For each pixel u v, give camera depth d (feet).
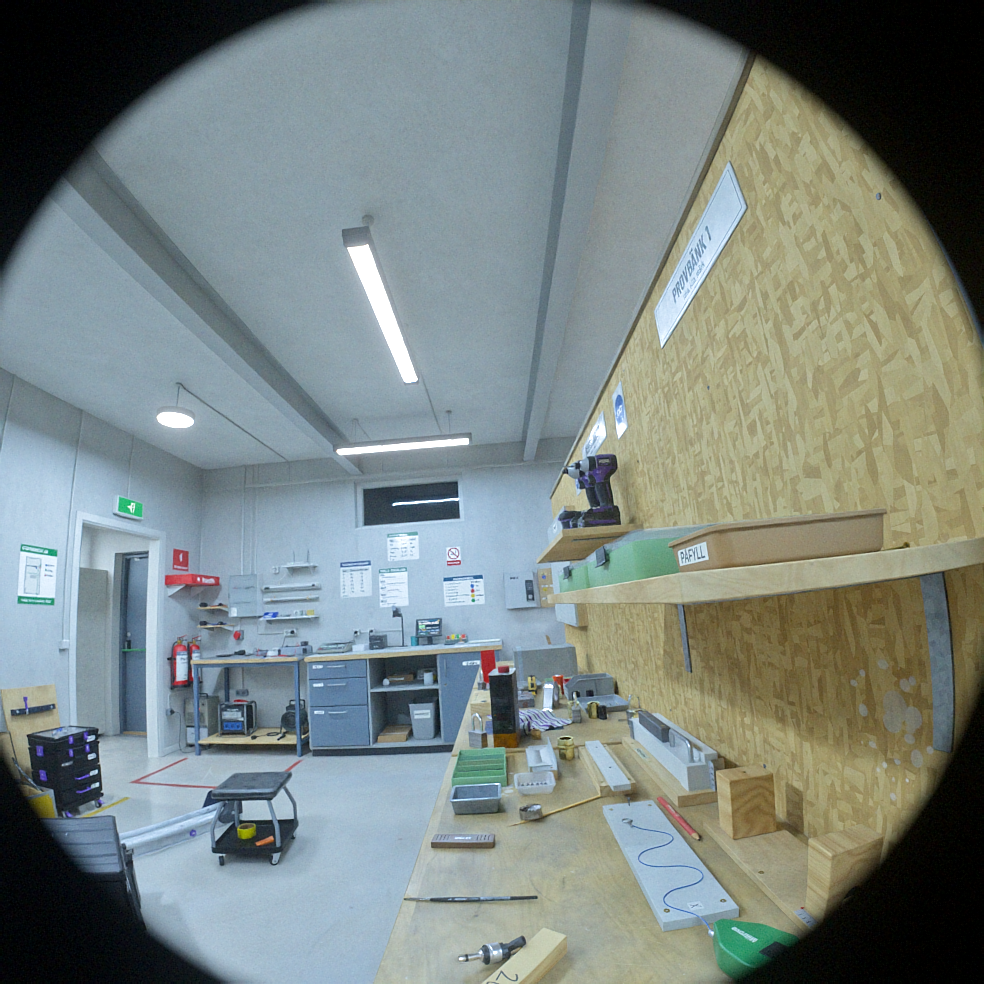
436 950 1.476
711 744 3.026
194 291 7.384
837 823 1.699
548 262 7.822
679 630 3.545
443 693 13.197
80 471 11.232
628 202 6.605
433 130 5.298
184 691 14.708
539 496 16.336
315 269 7.572
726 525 1.132
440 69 4.526
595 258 7.826
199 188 5.657
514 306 9.064
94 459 11.753
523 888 1.853
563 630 15.405
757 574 1.007
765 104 1.723
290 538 16.464
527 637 15.416
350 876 6.683
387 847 7.628
